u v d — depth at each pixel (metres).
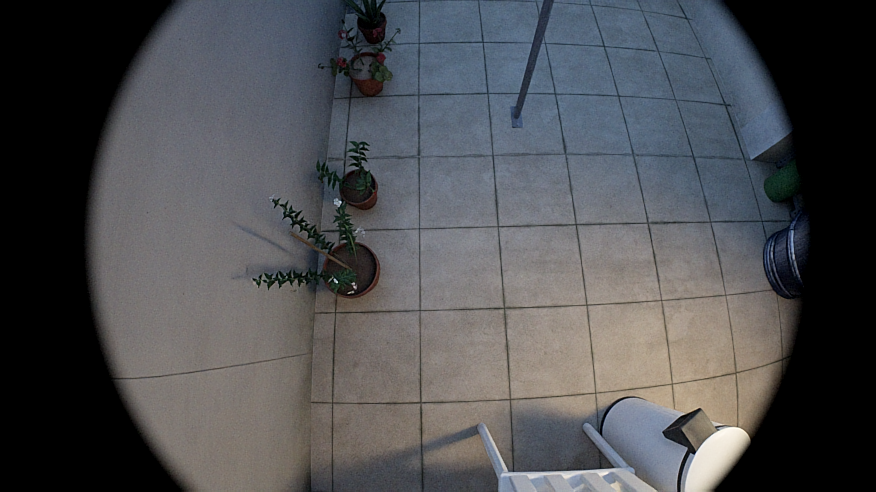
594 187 1.645
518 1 2.007
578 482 0.915
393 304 1.483
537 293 1.500
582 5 2.011
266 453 0.964
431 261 1.538
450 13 1.969
